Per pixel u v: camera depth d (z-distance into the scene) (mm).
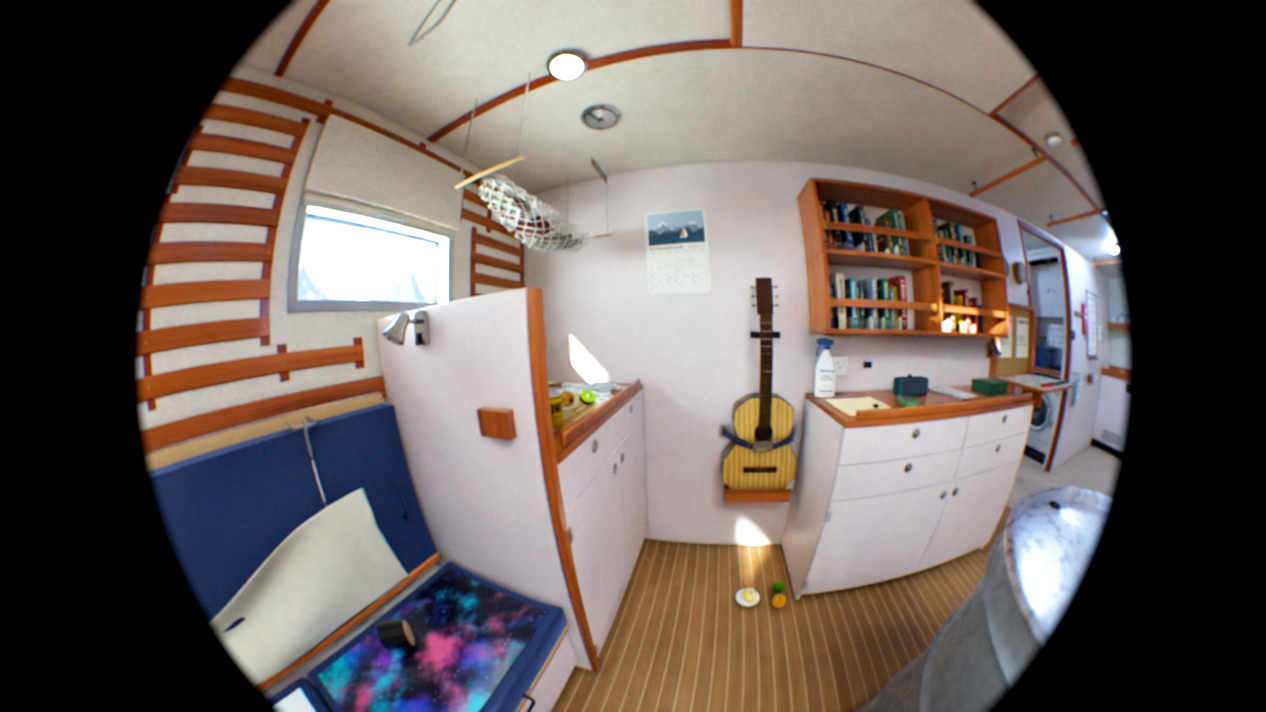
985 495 562
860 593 778
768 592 969
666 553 1349
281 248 323
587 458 738
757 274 1182
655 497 1439
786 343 1185
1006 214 603
